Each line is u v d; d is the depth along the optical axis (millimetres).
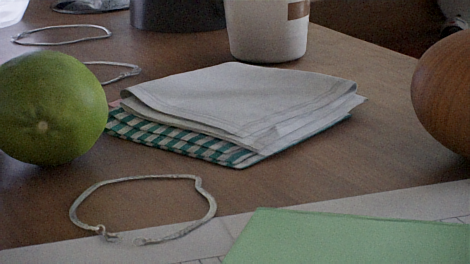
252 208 384
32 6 815
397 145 451
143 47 658
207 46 655
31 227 373
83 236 364
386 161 431
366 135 466
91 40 684
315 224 344
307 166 428
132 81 574
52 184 417
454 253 318
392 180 409
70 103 407
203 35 688
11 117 404
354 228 339
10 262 344
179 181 415
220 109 474
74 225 374
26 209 391
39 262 343
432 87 405
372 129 474
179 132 461
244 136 443
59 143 409
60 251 351
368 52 624
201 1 691
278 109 475
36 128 403
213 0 695
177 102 487
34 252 351
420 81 414
